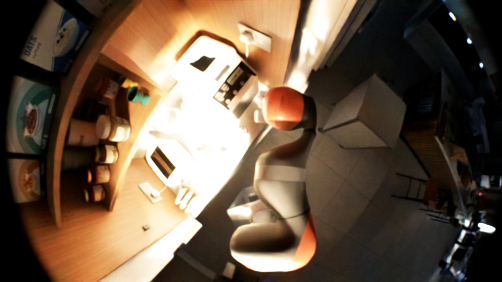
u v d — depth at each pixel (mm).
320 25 307
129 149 373
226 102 653
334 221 1629
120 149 376
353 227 1597
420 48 1567
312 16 295
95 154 279
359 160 1678
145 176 766
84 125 312
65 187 228
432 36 1091
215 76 577
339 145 1712
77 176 318
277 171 331
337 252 1574
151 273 317
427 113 986
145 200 607
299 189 327
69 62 116
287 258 266
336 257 1565
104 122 273
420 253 1334
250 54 627
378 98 871
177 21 504
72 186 265
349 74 1779
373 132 862
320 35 341
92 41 124
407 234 1468
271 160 345
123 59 274
